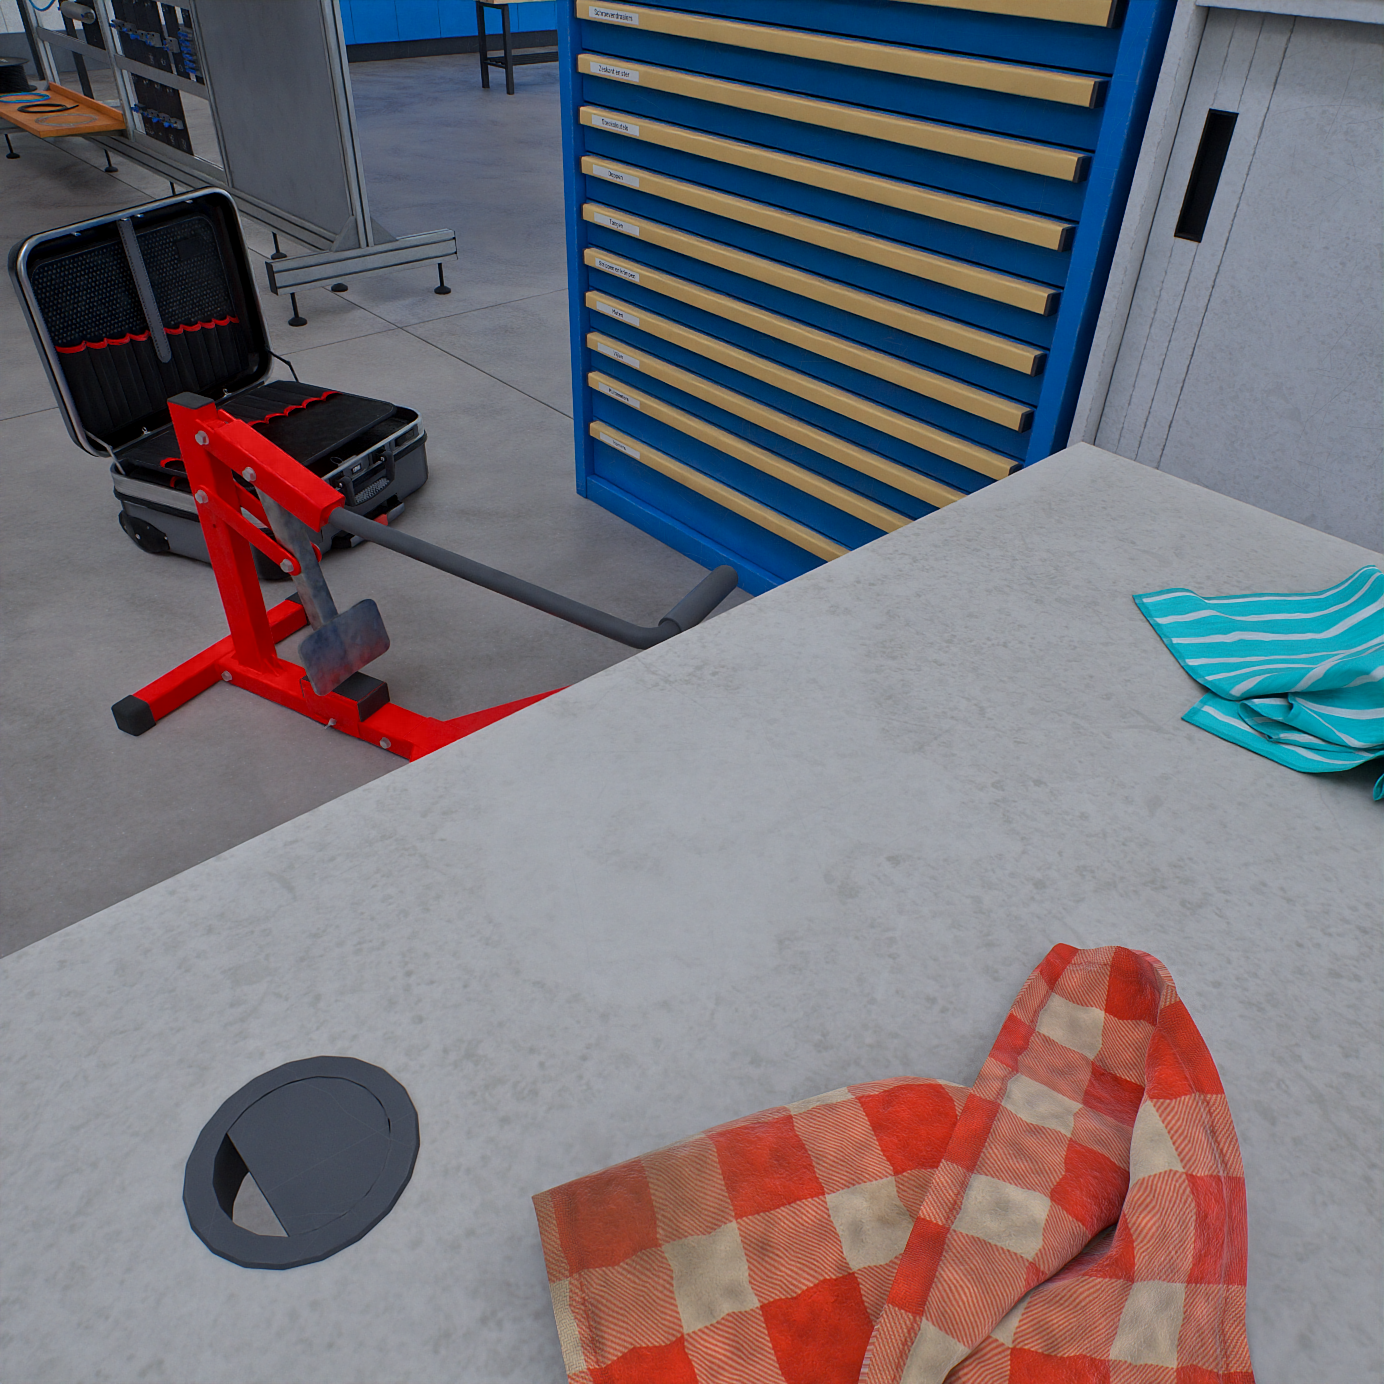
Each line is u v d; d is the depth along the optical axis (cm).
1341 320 112.1
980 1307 28.5
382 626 162.1
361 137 500.9
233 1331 30.7
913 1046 38.7
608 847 46.1
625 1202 31.6
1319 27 104.0
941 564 65.5
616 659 180.6
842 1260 31.0
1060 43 121.6
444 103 573.6
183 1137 35.3
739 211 163.7
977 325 144.2
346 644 157.3
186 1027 38.5
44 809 149.3
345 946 41.6
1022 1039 38.0
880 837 47.0
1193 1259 30.3
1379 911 44.3
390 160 465.6
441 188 429.5
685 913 43.3
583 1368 29.3
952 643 58.9
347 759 159.1
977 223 135.3
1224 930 43.3
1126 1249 29.4
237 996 39.6
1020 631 60.0
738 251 169.7
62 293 188.5
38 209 389.3
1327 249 110.6
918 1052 38.5
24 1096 36.3
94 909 135.6
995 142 129.6
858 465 165.6
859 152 146.5
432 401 263.3
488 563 204.0
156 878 139.9
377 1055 37.8
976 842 46.9
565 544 210.4
